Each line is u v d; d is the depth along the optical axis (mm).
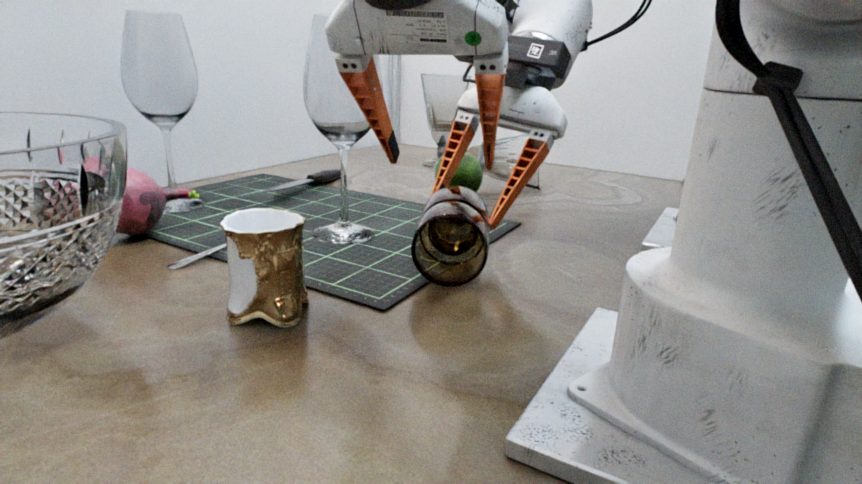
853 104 222
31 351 362
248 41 870
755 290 252
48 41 628
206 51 808
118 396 320
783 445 231
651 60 960
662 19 935
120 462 270
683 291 274
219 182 822
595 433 285
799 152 201
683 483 253
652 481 254
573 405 307
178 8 757
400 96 1235
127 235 587
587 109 1036
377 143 1228
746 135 241
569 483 269
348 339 394
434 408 321
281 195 764
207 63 813
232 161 888
